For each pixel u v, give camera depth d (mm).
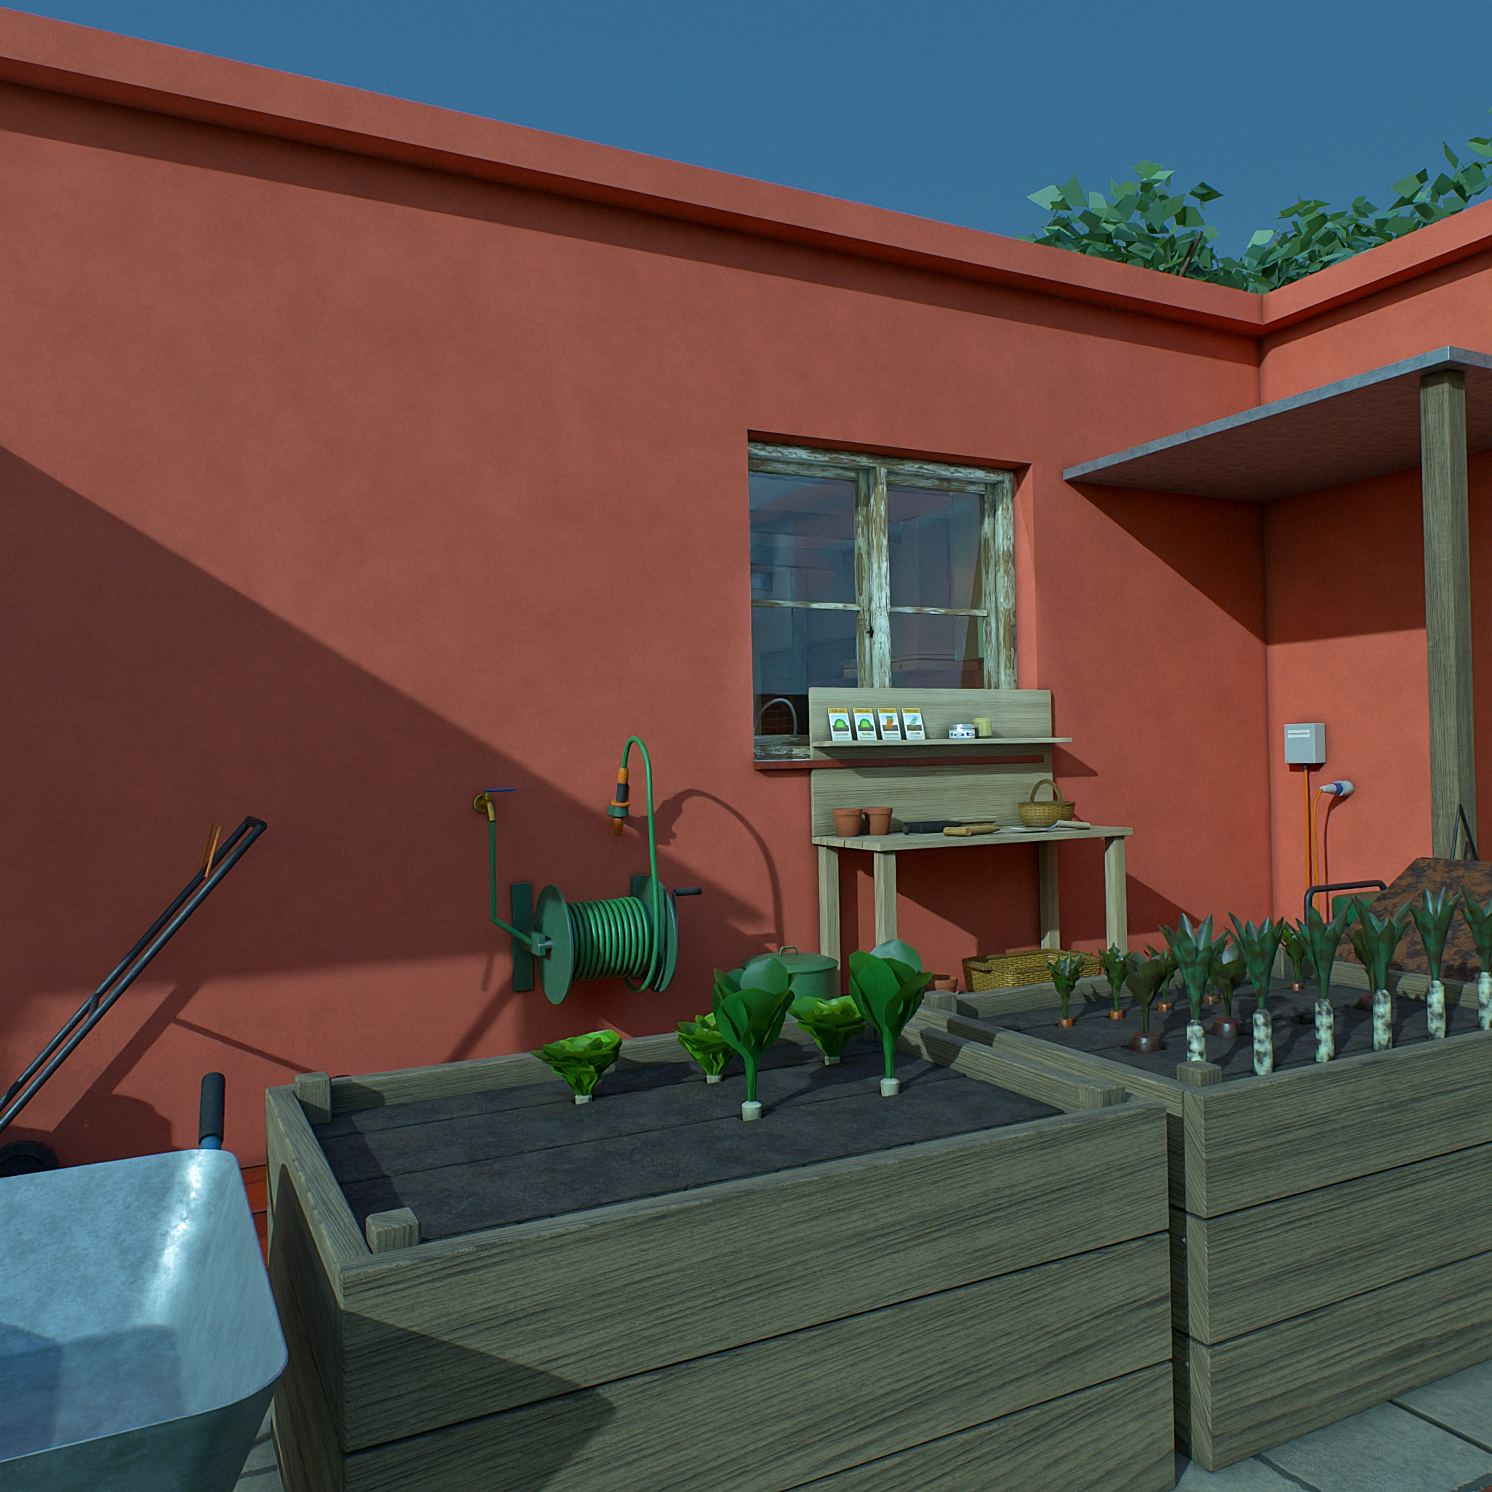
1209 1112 1768
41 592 2999
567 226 3651
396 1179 1620
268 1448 1873
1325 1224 1879
